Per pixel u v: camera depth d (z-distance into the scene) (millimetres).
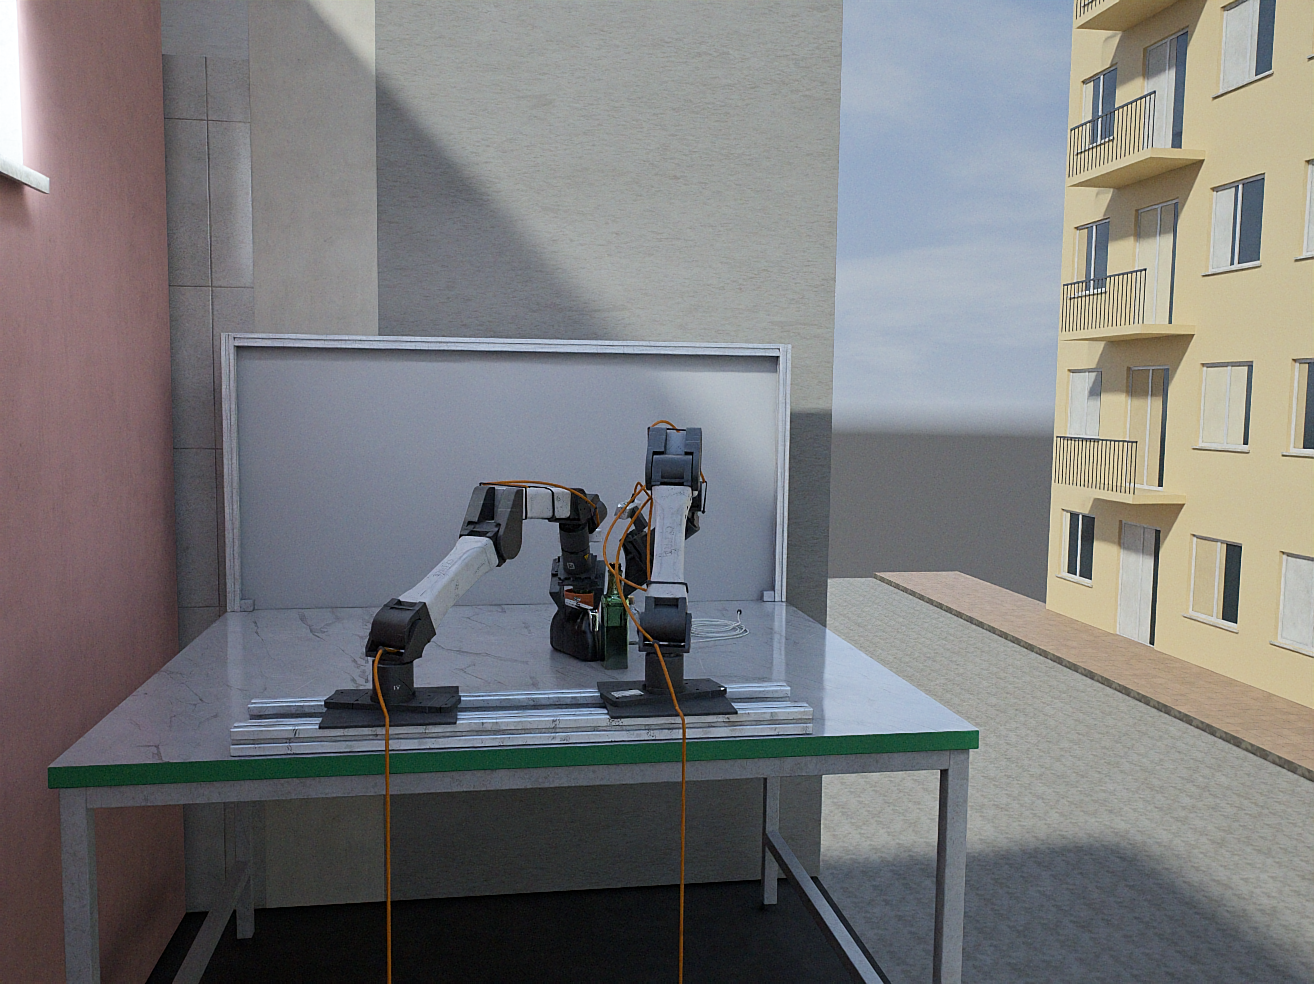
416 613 1662
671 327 2856
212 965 2569
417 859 2881
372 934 2725
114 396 2267
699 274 2855
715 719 1673
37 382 1876
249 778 1557
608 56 2768
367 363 2624
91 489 2133
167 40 2607
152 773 1534
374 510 2659
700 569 2804
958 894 1764
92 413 2139
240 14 2627
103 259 2203
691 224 2840
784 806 3026
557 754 1626
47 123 1923
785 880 3059
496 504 1914
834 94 2866
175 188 2640
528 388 2691
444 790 1614
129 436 2362
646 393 2740
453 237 2750
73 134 2044
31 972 1848
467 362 2662
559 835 2935
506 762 1615
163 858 2607
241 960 2593
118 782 1528
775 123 2849
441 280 2755
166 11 2601
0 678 1731
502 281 2779
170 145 2629
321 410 2617
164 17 2601
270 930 2740
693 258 2848
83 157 2095
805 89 2853
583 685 1973
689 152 2822
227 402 2559
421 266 2745
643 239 2824
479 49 2719
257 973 2536
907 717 1797
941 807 1771
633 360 2727
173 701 1840
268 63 2646
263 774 1559
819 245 2897
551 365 2695
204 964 2199
